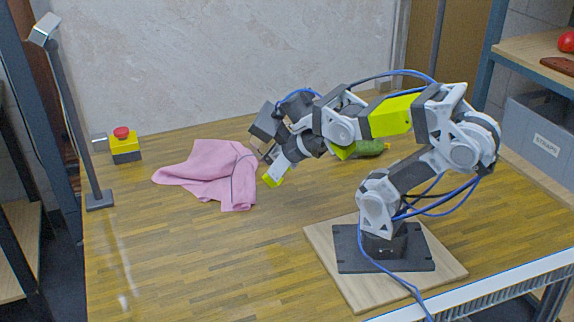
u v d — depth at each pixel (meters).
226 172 1.134
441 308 0.833
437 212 1.037
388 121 0.746
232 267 0.925
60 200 1.489
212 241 0.986
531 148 1.571
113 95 1.259
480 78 1.635
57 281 1.924
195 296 0.869
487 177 1.134
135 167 1.219
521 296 1.784
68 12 1.117
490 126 0.697
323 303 0.847
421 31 1.906
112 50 1.198
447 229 0.992
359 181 1.138
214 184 1.122
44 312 1.665
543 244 0.947
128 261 0.947
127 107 1.289
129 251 0.970
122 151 1.216
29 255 1.741
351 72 1.487
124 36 1.190
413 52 1.947
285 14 1.310
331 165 1.197
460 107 0.738
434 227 0.998
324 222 1.006
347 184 1.130
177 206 1.084
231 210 1.064
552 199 1.059
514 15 1.948
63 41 1.147
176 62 1.272
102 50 1.189
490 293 0.859
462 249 0.943
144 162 1.237
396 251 0.887
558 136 1.458
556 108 1.725
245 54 1.330
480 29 1.999
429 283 0.861
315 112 0.806
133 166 1.223
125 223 1.042
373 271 0.882
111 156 1.266
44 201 2.106
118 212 1.074
